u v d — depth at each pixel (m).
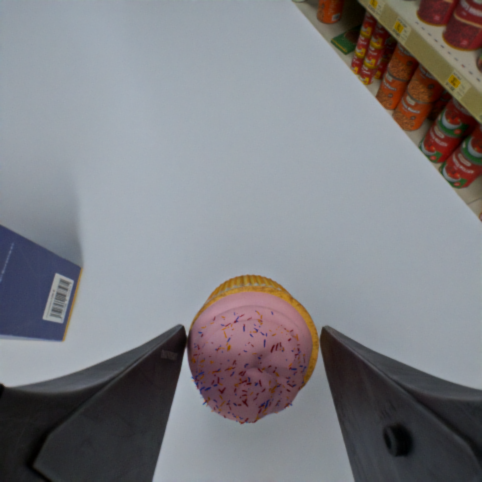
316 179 0.278
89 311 0.245
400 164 0.277
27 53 0.377
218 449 0.203
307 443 0.200
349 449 0.104
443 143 0.872
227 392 0.119
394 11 0.798
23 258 0.195
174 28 0.375
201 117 0.316
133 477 0.086
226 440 0.204
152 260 0.258
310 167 0.283
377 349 0.219
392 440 0.067
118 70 0.353
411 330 0.222
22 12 0.411
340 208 0.265
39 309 0.209
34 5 0.415
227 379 0.119
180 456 0.203
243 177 0.284
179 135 0.309
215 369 0.118
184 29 0.373
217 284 0.246
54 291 0.224
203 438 0.206
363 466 0.092
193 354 0.129
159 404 0.106
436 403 0.057
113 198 0.285
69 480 0.057
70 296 0.243
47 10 0.409
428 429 0.059
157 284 0.250
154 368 0.100
